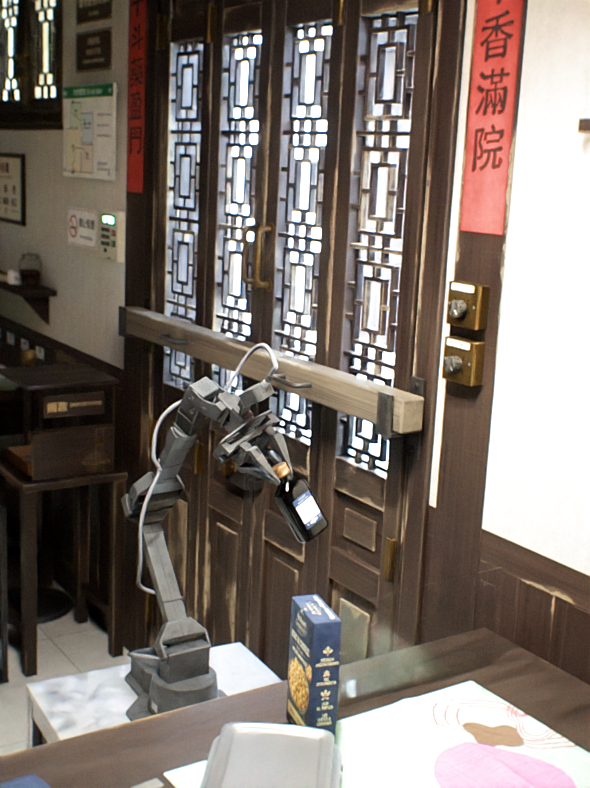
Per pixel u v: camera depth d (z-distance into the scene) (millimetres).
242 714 1726
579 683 1887
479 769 1597
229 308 2884
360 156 2378
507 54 1956
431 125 2149
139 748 1612
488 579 2114
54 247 3937
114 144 3376
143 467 3398
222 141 2855
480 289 2029
